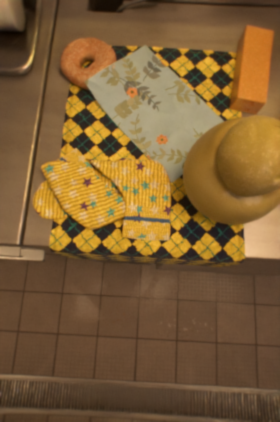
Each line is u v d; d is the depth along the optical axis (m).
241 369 1.127
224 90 0.495
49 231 0.439
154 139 0.472
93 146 0.469
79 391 1.107
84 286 1.192
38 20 0.488
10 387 1.120
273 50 0.518
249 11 0.536
